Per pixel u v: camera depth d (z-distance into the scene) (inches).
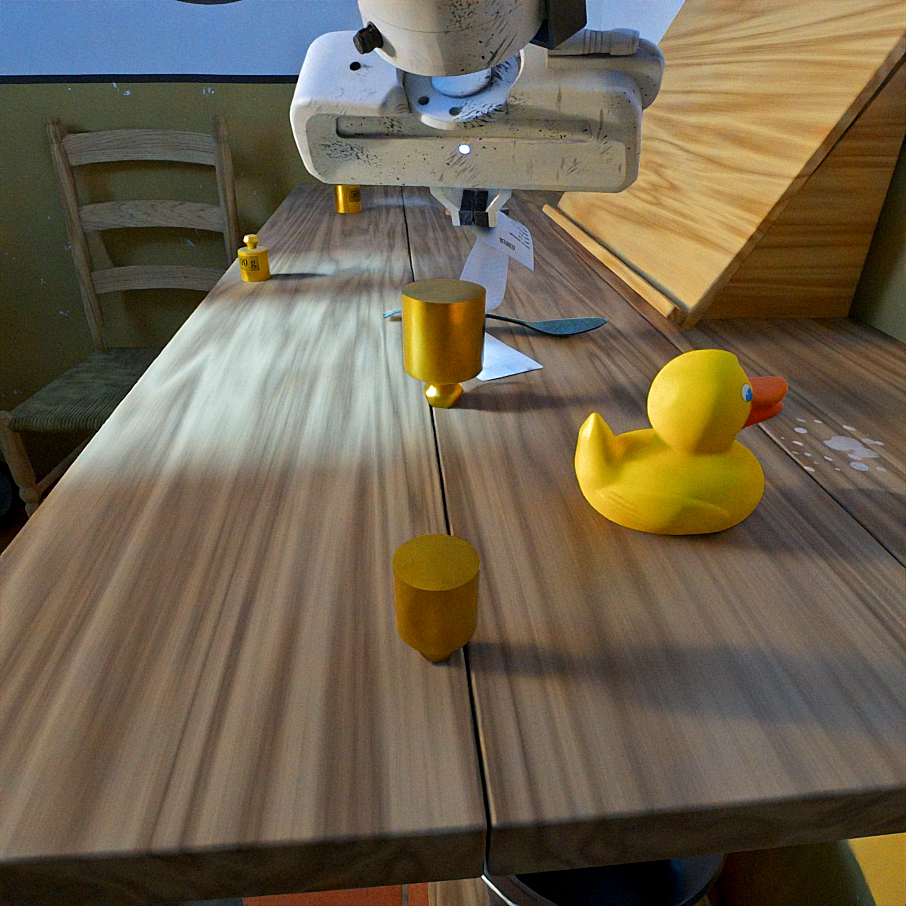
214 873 7.51
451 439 15.57
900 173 21.78
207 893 7.73
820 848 27.23
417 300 15.08
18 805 7.62
